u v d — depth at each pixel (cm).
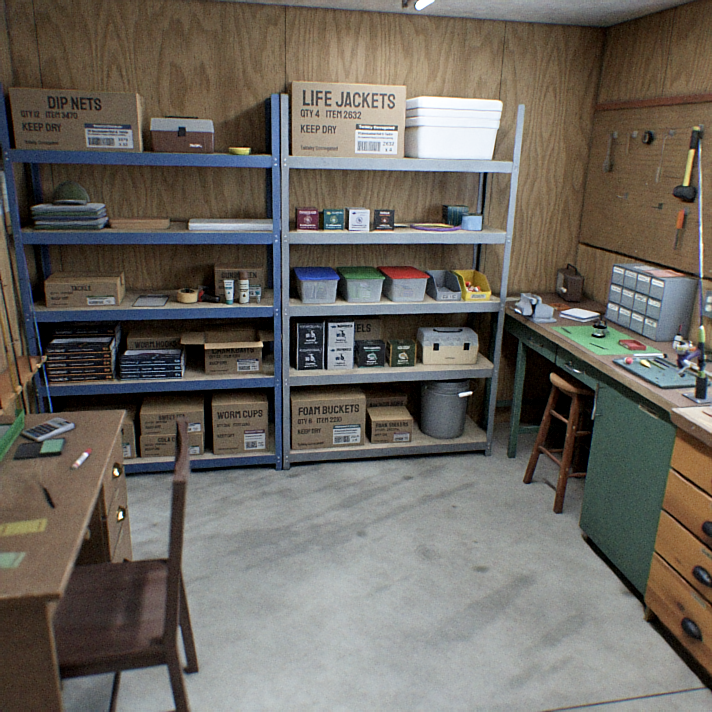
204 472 360.7
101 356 331.2
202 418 354.1
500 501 339.5
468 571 282.6
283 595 264.4
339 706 212.9
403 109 320.5
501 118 374.4
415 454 388.8
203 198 356.3
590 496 296.5
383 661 232.0
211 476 356.6
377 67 353.1
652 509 252.8
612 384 276.5
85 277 330.1
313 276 343.9
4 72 308.5
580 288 381.7
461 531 312.0
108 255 355.8
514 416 379.2
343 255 381.0
